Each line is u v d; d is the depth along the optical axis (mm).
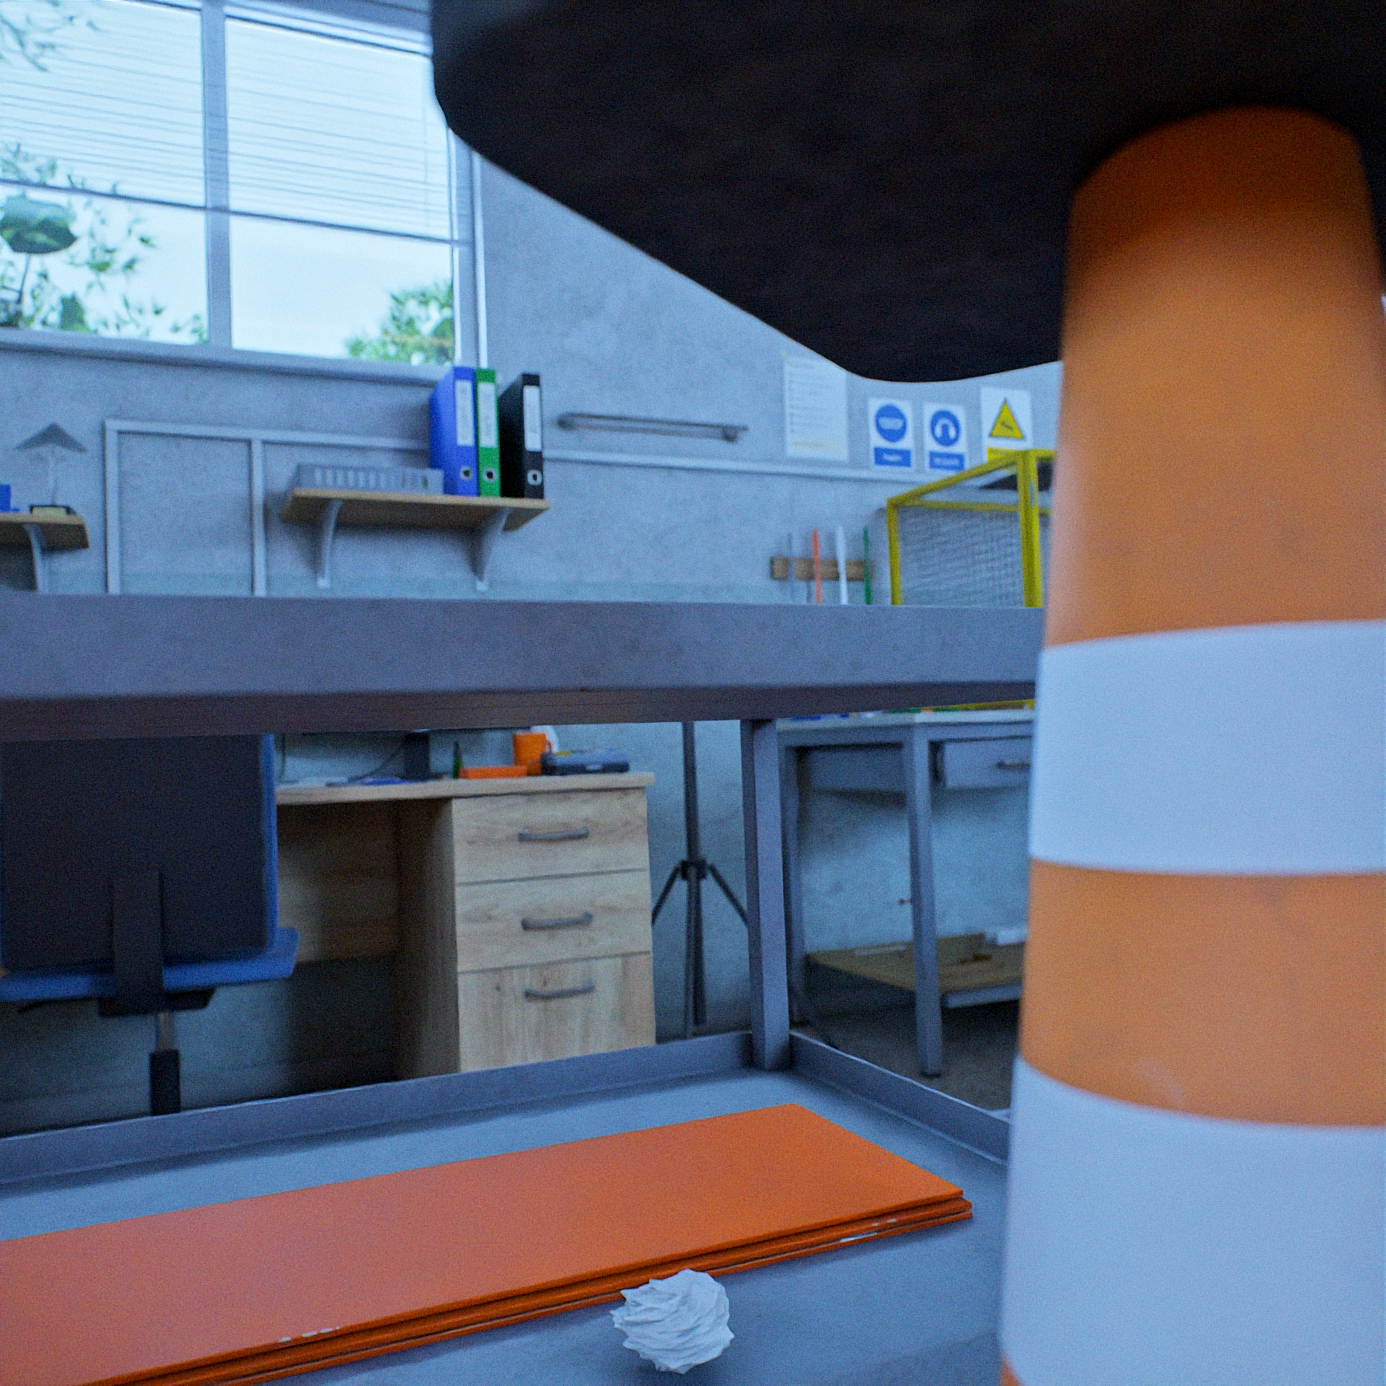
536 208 3296
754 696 582
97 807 1969
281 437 2980
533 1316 626
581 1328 615
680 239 310
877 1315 617
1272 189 246
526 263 3276
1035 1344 255
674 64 230
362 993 3003
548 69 230
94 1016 2763
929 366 423
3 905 1940
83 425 2818
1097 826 250
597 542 3316
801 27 220
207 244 3048
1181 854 236
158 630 414
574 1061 1042
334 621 438
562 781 2435
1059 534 273
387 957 3032
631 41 222
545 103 242
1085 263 270
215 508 2925
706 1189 762
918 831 2853
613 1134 878
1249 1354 219
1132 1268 234
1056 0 215
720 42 224
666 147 262
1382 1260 215
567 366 3308
